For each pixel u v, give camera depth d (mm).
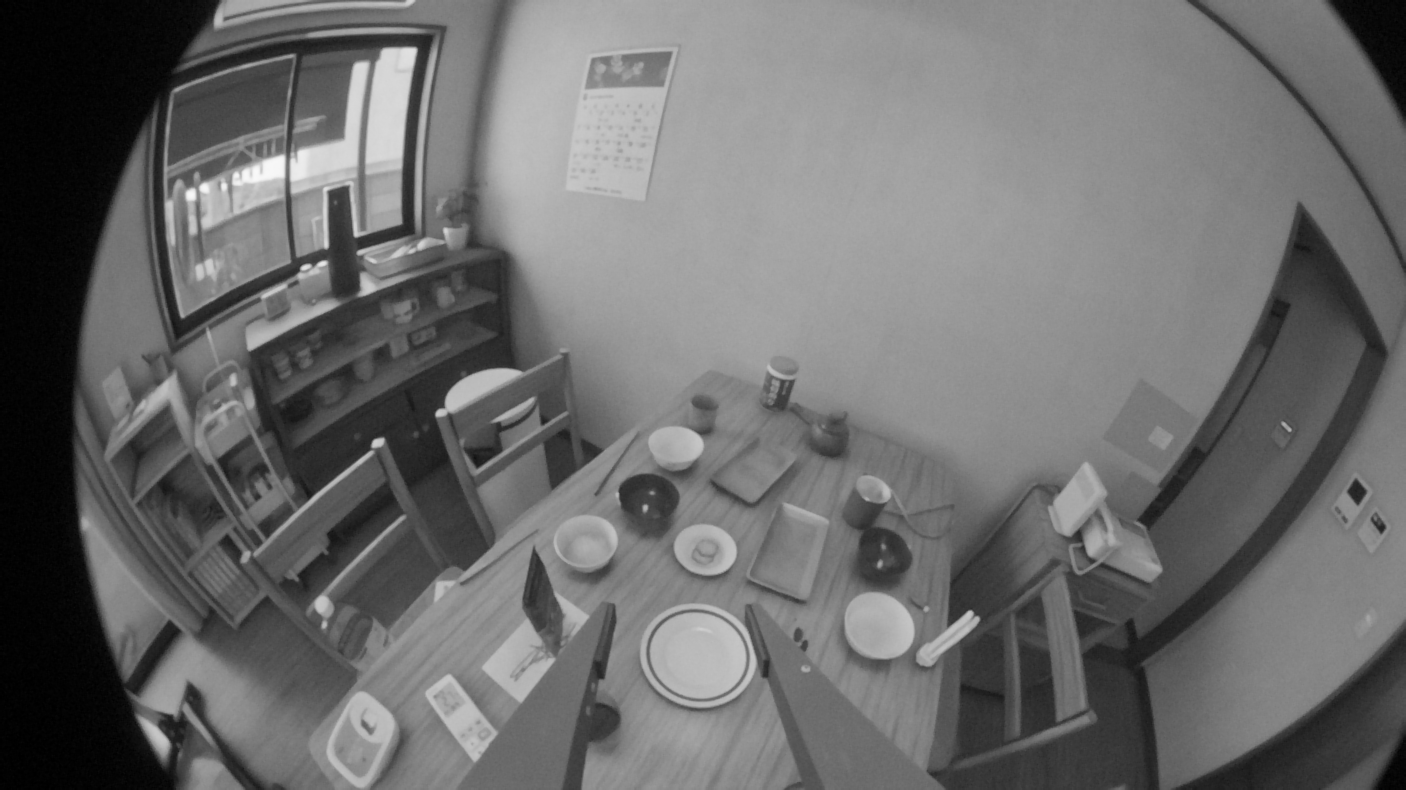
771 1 647
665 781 361
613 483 760
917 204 845
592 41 811
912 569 764
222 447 346
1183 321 676
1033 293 840
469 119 1033
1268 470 875
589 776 336
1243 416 1120
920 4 550
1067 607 626
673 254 1137
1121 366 817
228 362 426
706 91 843
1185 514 1416
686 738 419
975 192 777
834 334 1095
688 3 691
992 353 956
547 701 68
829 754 64
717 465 884
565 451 1717
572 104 956
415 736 270
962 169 760
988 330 932
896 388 1107
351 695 254
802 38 694
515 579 530
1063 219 719
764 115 843
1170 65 348
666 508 721
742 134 887
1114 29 375
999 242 815
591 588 567
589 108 948
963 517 1231
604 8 732
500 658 421
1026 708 1127
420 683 333
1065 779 844
